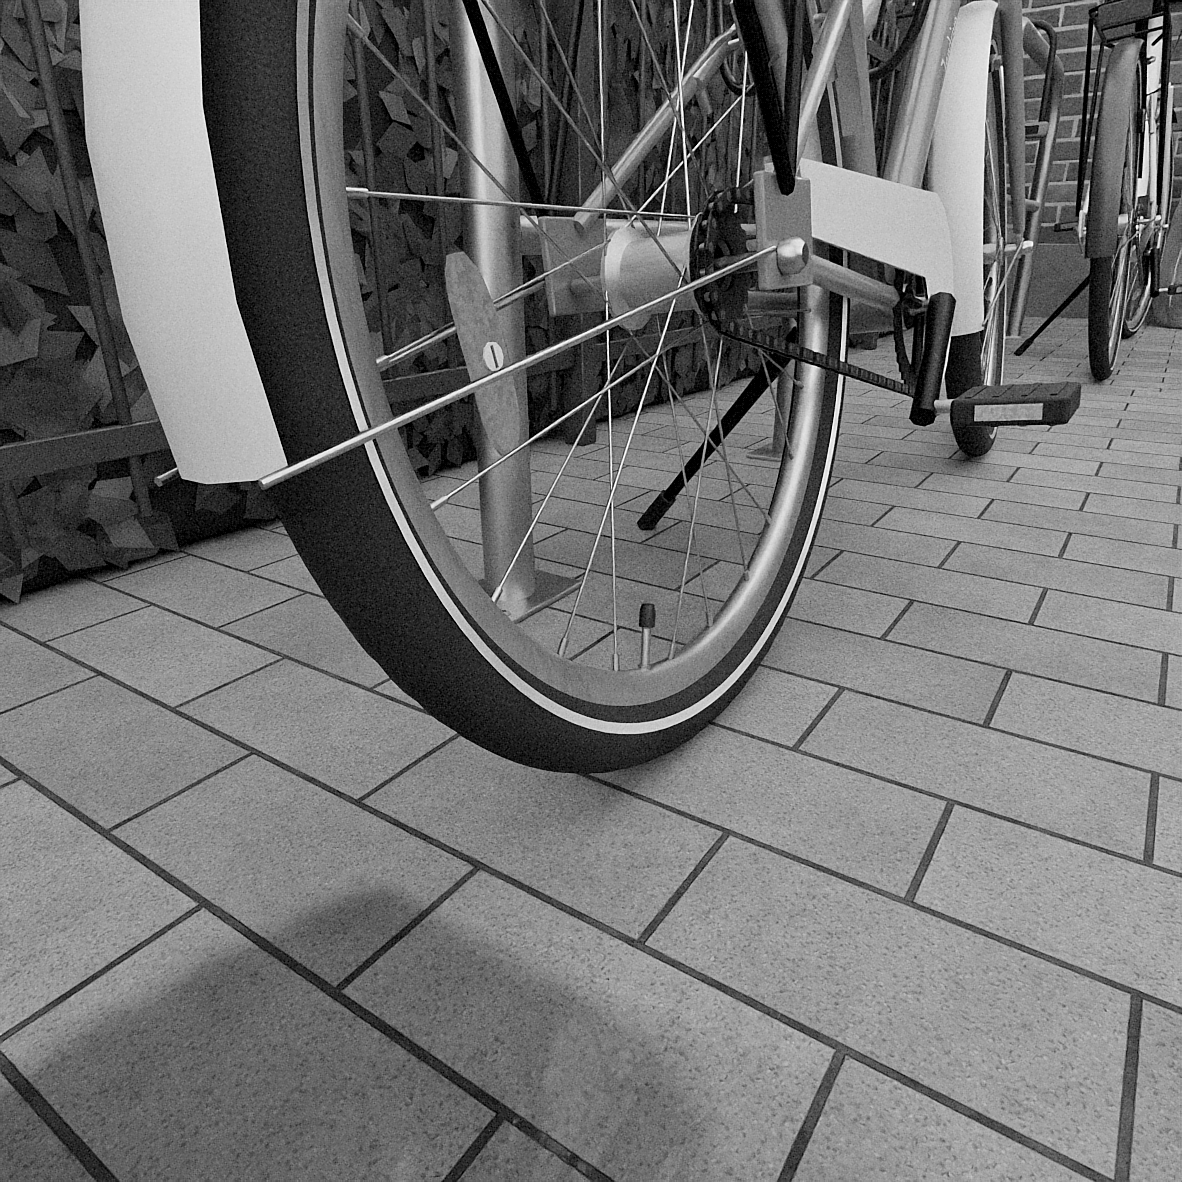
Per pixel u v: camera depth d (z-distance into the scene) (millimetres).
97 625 743
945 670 649
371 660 674
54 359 765
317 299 271
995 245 1203
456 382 1127
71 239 763
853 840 465
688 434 1472
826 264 510
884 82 2422
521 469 730
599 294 474
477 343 361
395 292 1083
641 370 1632
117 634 725
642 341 1499
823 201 537
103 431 760
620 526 991
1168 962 384
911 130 855
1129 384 1936
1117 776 518
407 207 1075
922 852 455
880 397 1807
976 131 942
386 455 314
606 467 1257
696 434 1471
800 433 681
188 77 225
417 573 319
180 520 907
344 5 285
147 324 250
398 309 1087
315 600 791
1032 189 2740
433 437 1199
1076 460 1268
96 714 600
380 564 306
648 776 523
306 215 266
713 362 1873
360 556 302
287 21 253
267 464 258
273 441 255
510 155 636
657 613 755
